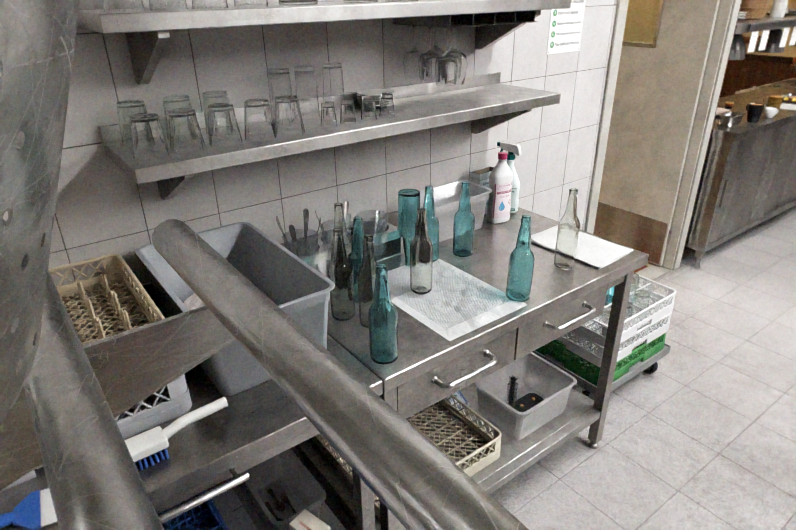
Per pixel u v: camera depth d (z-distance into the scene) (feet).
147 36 4.002
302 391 0.710
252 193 5.608
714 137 11.035
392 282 5.713
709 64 10.333
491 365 5.016
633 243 12.536
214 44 4.905
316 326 4.360
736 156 11.208
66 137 4.478
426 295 5.466
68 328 0.839
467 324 4.991
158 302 5.101
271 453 4.042
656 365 8.750
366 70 5.904
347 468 6.152
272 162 5.621
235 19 3.978
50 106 0.420
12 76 0.350
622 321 6.630
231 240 5.441
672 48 10.696
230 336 1.073
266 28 5.127
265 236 5.157
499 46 6.905
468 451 6.541
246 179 5.518
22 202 0.409
